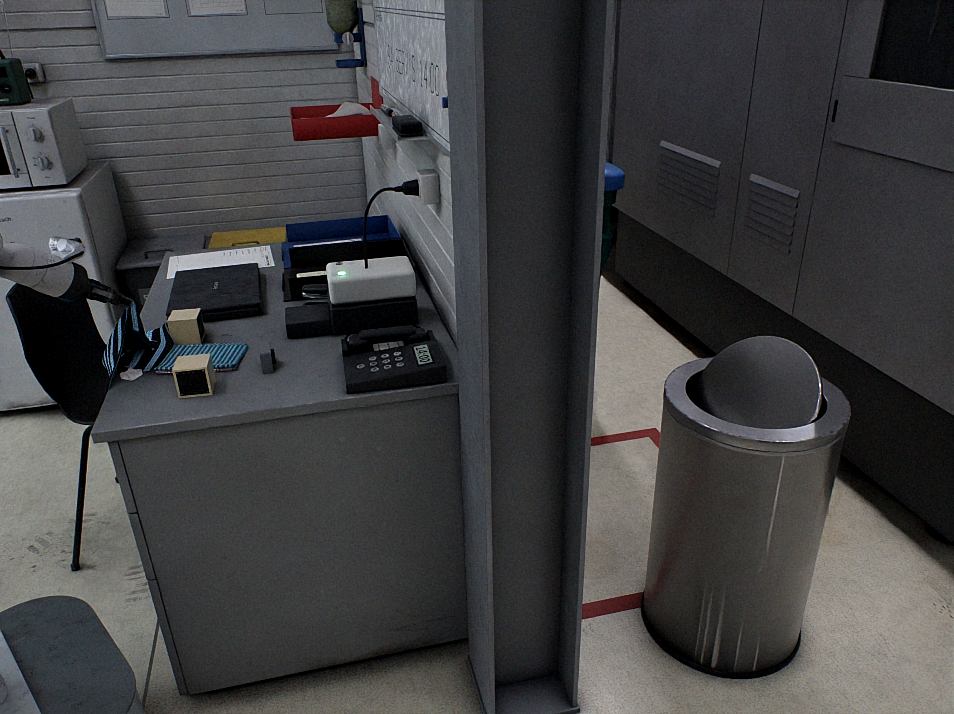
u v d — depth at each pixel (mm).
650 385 3010
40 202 2584
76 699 1365
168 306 1811
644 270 3717
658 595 1788
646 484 2412
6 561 2156
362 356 1558
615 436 2674
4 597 2025
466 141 1133
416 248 2143
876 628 1853
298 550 1591
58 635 1504
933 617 1880
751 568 1589
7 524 2309
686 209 3157
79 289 1417
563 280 1304
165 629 1598
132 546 2201
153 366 1584
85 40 2939
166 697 1722
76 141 2828
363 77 2943
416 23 1604
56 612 1561
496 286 1278
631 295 3893
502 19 1097
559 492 1506
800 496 1513
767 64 2509
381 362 1523
